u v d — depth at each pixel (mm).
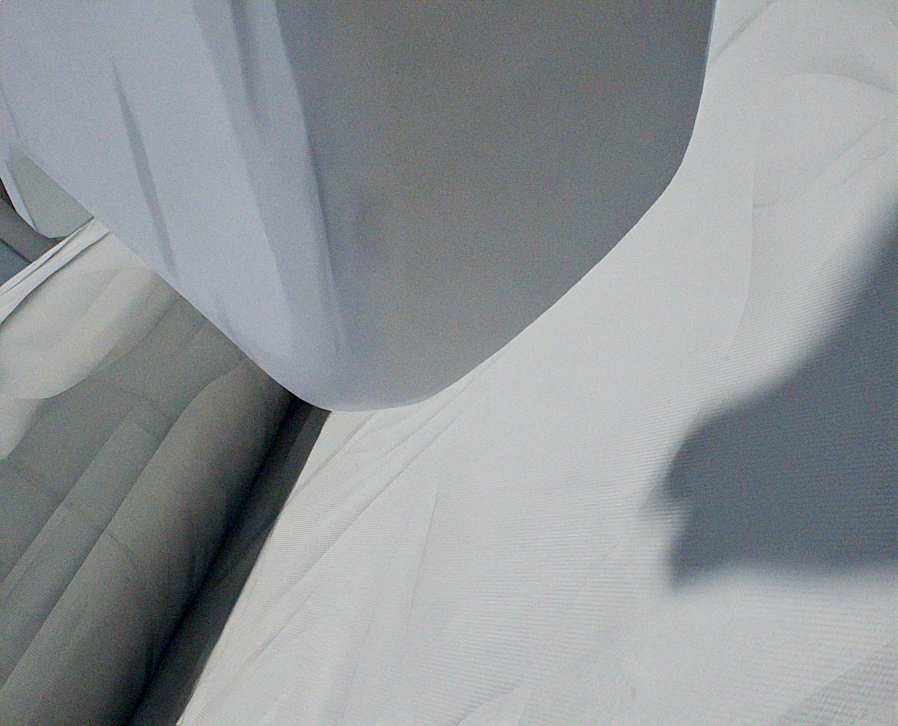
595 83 77
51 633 351
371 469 358
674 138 91
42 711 339
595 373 251
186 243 88
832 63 257
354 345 79
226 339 479
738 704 136
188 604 444
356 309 75
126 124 82
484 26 66
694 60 86
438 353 83
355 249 71
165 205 86
